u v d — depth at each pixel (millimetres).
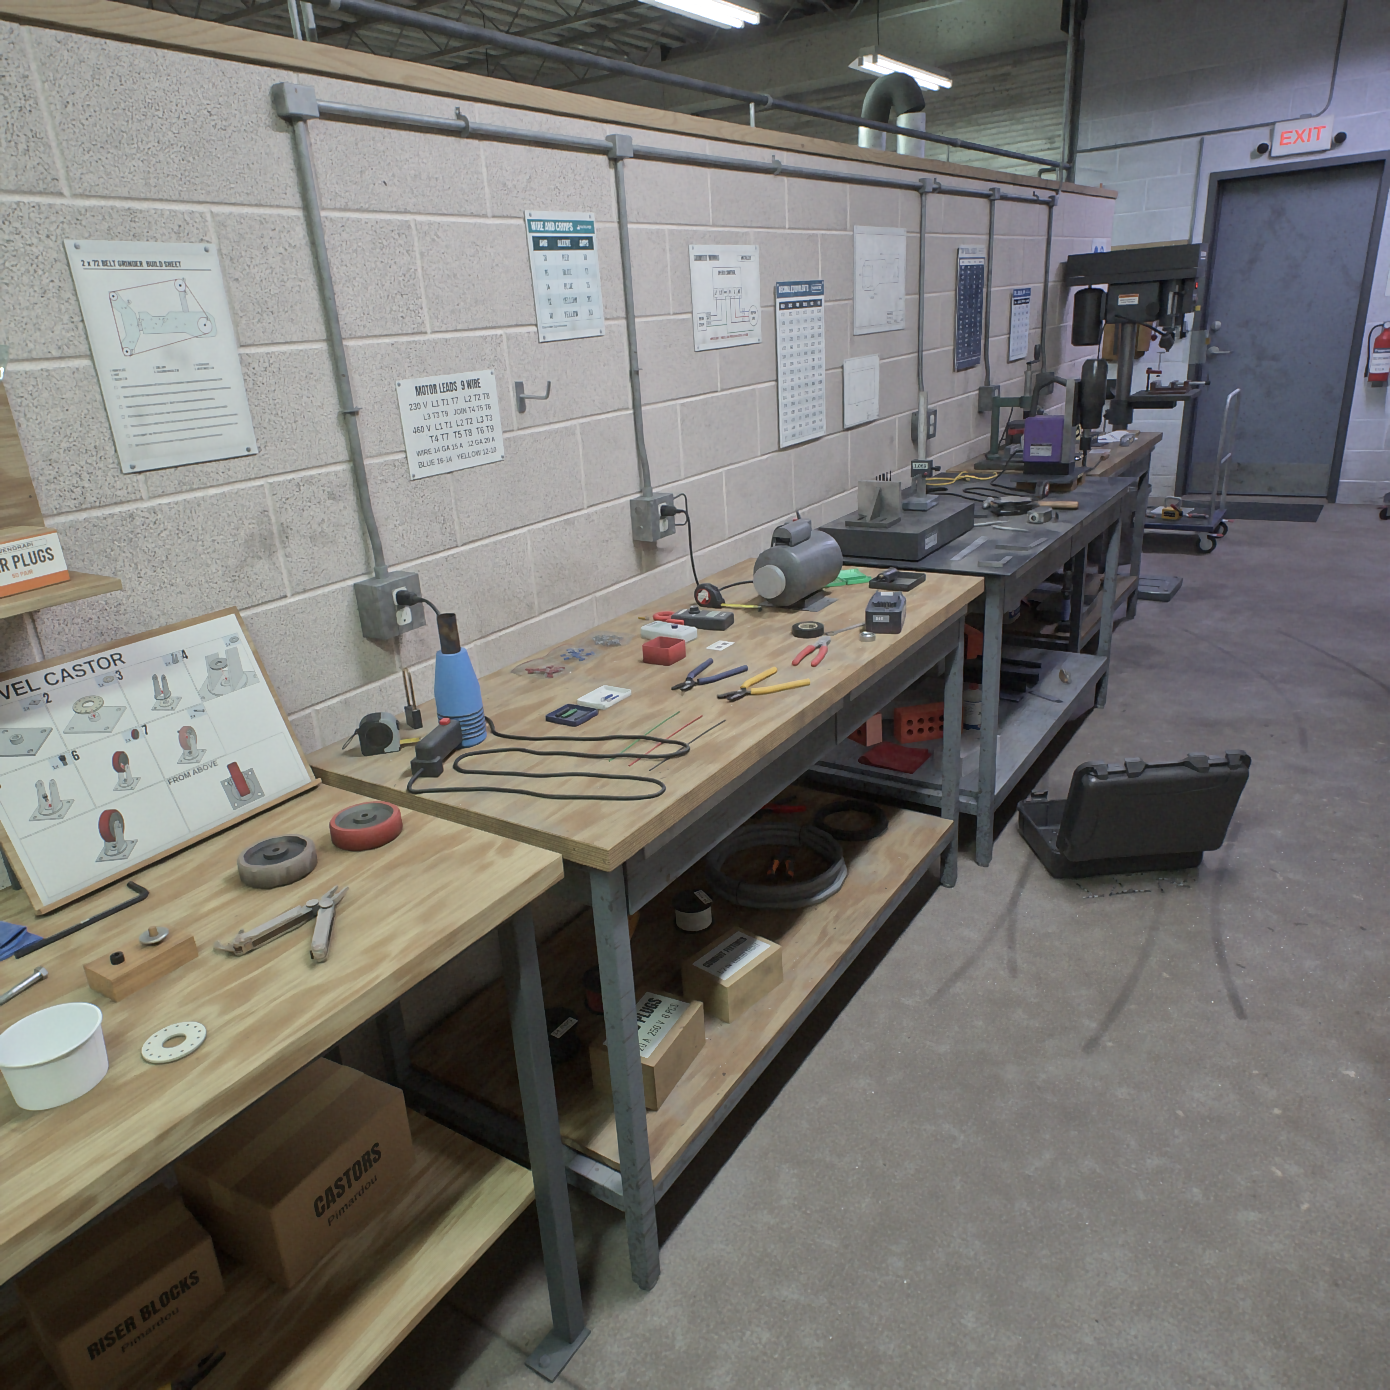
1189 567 6008
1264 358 7421
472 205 2009
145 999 1201
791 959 2329
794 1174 2043
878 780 3195
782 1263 1860
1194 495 7894
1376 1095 2155
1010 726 3476
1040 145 7558
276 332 1704
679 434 2695
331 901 1338
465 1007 2243
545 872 1430
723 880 2563
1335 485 7271
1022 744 3335
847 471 3551
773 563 2457
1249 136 6929
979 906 2875
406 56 8667
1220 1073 2233
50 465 1451
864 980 2598
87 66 1425
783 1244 1896
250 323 1665
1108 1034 2364
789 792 3115
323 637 1862
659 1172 1786
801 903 2514
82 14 1403
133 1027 1154
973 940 2729
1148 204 7354
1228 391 7604
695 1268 1862
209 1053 1103
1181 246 4927
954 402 4294
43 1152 988
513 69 9383
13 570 1314
